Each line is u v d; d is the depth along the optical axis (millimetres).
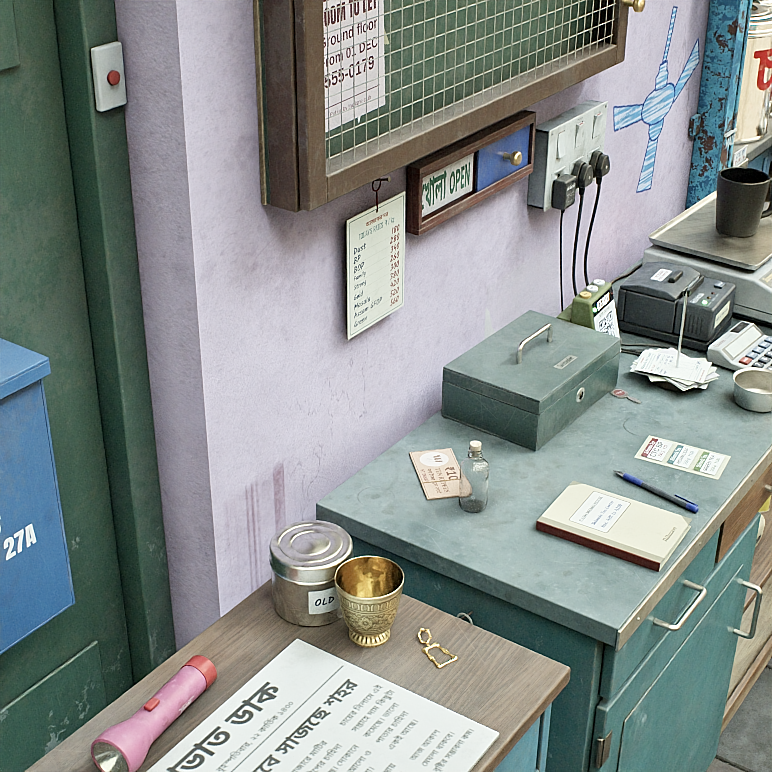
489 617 1663
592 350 1968
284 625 1559
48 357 1495
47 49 1362
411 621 1567
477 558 1647
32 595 1463
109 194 1446
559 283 2312
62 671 1667
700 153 2668
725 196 2312
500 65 1884
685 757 2064
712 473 1821
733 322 2253
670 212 2676
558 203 2096
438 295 1956
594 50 2026
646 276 2192
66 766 1352
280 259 1598
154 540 1695
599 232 2397
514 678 1478
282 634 1544
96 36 1361
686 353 2149
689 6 2449
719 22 2531
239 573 1723
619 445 1890
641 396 2019
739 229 2331
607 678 1611
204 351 1525
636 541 1657
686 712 1977
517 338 2002
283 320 1640
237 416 1617
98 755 1337
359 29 1570
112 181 1444
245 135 1473
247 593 1753
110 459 1630
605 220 2404
